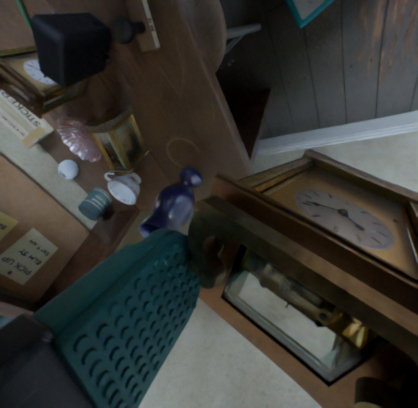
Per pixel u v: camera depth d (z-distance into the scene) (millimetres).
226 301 80
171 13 250
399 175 645
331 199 96
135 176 532
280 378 409
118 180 481
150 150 458
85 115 433
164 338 60
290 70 873
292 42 790
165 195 386
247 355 468
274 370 424
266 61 876
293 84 914
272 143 1112
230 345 501
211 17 465
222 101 335
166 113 374
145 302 51
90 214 619
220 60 542
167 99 352
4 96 417
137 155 452
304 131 1068
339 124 977
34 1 287
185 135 399
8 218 492
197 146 411
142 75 329
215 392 436
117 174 427
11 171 504
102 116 372
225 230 54
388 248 67
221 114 345
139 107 380
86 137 487
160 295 57
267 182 79
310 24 728
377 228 79
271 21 758
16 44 349
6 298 411
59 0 276
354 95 859
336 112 940
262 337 72
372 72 776
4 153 504
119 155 381
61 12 287
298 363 64
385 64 744
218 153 409
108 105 395
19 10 304
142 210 664
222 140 384
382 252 65
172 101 352
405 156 689
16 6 301
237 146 384
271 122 1092
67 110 437
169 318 62
